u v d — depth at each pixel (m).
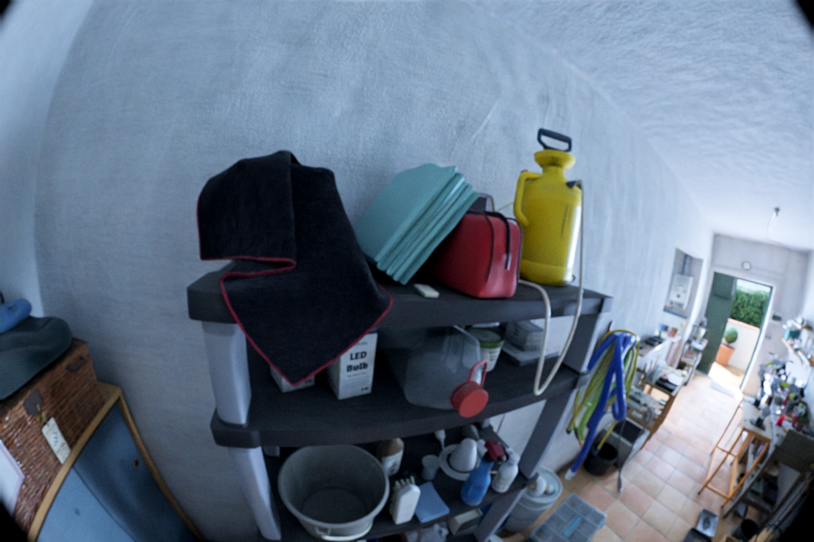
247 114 0.581
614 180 1.154
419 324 0.378
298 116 0.630
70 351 0.327
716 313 2.951
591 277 1.186
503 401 0.484
